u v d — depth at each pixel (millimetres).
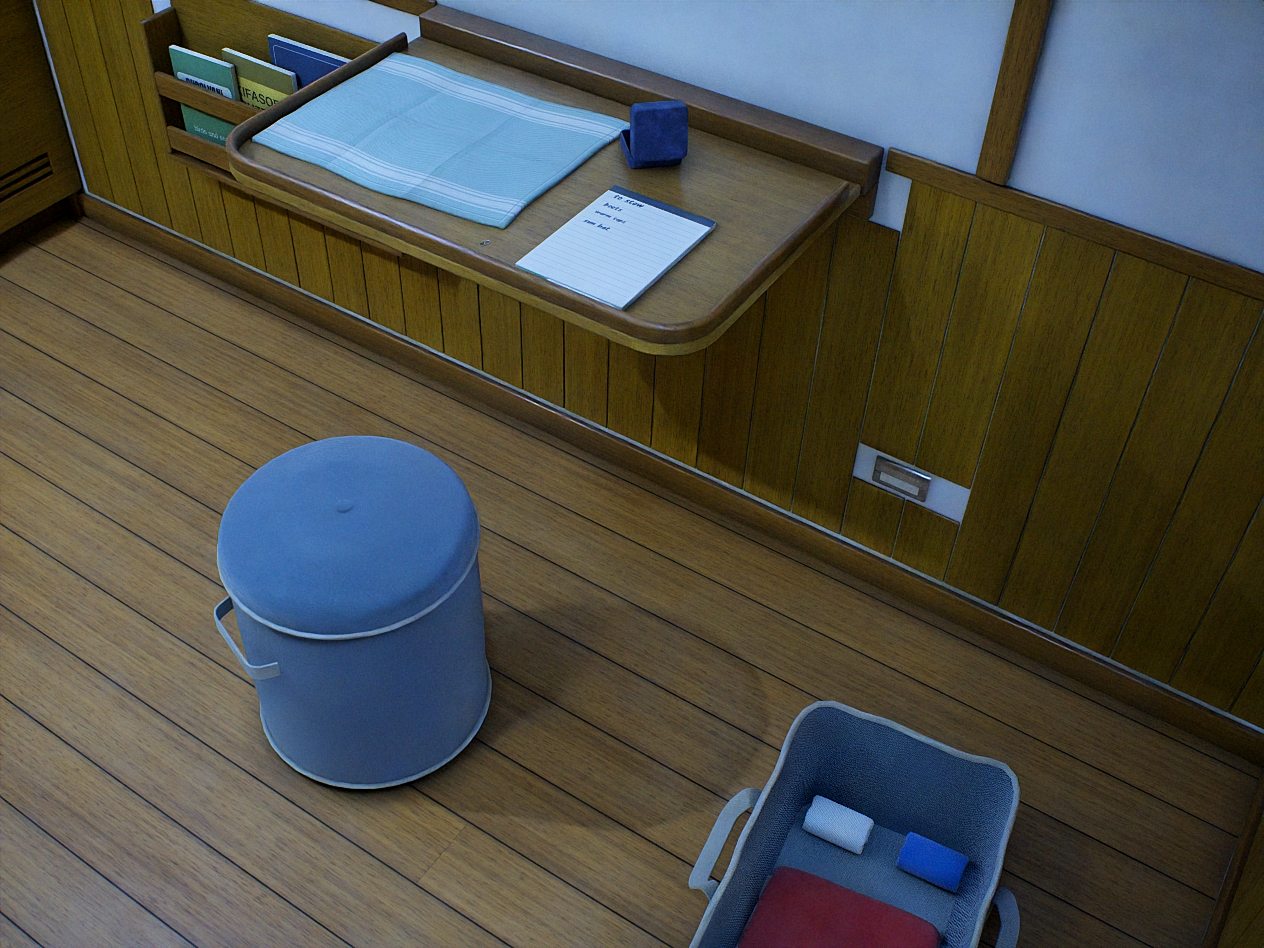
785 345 1979
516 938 1706
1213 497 1709
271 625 1610
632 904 1745
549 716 1964
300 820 1824
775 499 2190
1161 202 1521
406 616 1620
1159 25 1405
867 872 1778
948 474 1946
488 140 1726
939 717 1978
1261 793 1821
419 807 1845
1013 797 1642
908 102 1632
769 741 1940
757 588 2158
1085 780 1901
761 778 1894
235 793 1852
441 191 1632
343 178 1660
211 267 2734
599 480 2333
